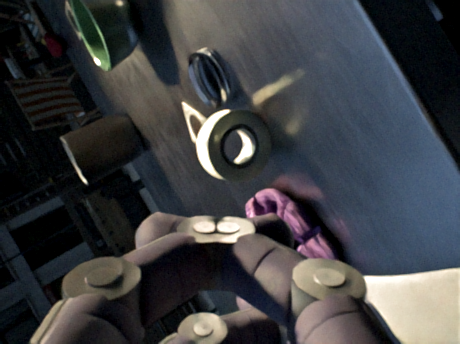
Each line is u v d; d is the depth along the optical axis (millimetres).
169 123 510
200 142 297
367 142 224
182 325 156
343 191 265
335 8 197
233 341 153
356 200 258
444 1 697
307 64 234
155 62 445
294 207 308
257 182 373
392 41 184
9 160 6739
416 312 261
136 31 419
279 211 325
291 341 115
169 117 498
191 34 339
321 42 216
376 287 287
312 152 274
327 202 288
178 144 522
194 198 584
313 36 219
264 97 291
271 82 274
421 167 200
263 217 150
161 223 144
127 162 680
